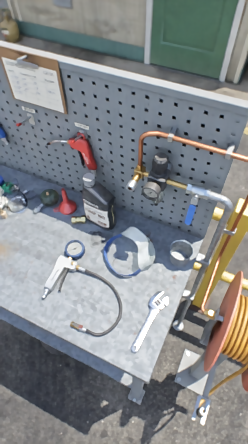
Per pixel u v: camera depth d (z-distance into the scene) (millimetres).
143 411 1559
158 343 926
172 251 1090
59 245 1126
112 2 3119
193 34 3003
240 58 2987
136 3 3027
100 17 3290
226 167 831
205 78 3246
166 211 1099
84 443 1489
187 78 3256
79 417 1550
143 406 1572
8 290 1031
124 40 3367
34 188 1285
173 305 991
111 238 1113
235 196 2340
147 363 895
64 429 1523
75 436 1506
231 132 744
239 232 1162
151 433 1506
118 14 3184
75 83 840
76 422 1538
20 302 1006
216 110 717
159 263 1077
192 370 1563
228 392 1600
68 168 1198
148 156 929
